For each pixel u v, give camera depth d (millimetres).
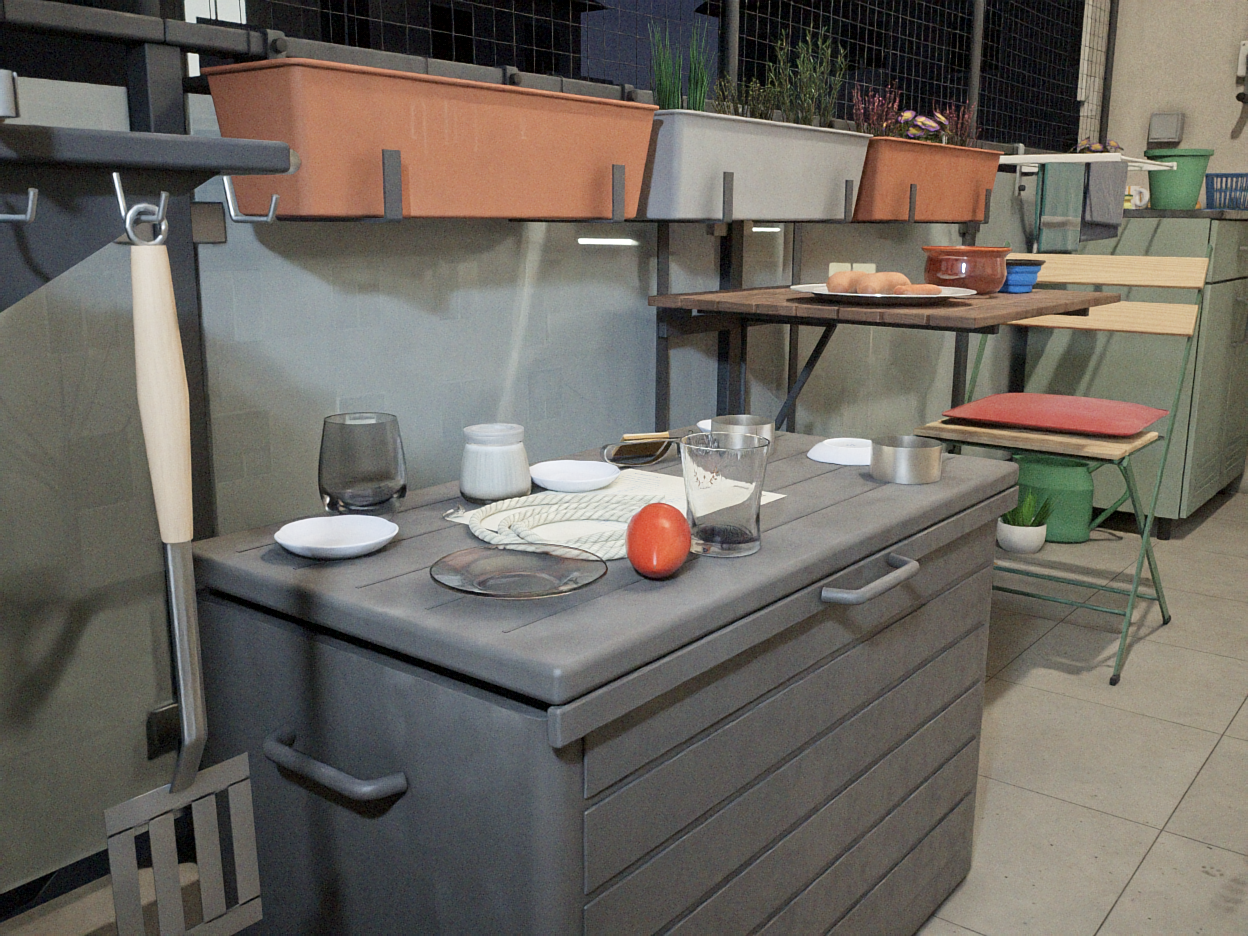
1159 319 2317
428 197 1291
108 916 1263
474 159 1331
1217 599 2671
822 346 1992
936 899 1431
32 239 593
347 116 1179
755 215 1831
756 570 971
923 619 1270
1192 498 3133
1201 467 3164
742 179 1776
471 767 836
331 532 1051
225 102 1199
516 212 1406
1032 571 2873
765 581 957
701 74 1699
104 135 595
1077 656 2314
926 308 1609
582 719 782
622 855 865
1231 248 3104
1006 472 1382
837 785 1150
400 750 884
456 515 1140
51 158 576
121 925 644
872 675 1182
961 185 2430
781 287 2051
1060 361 3229
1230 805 1727
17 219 537
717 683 941
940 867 1419
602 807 836
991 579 1435
